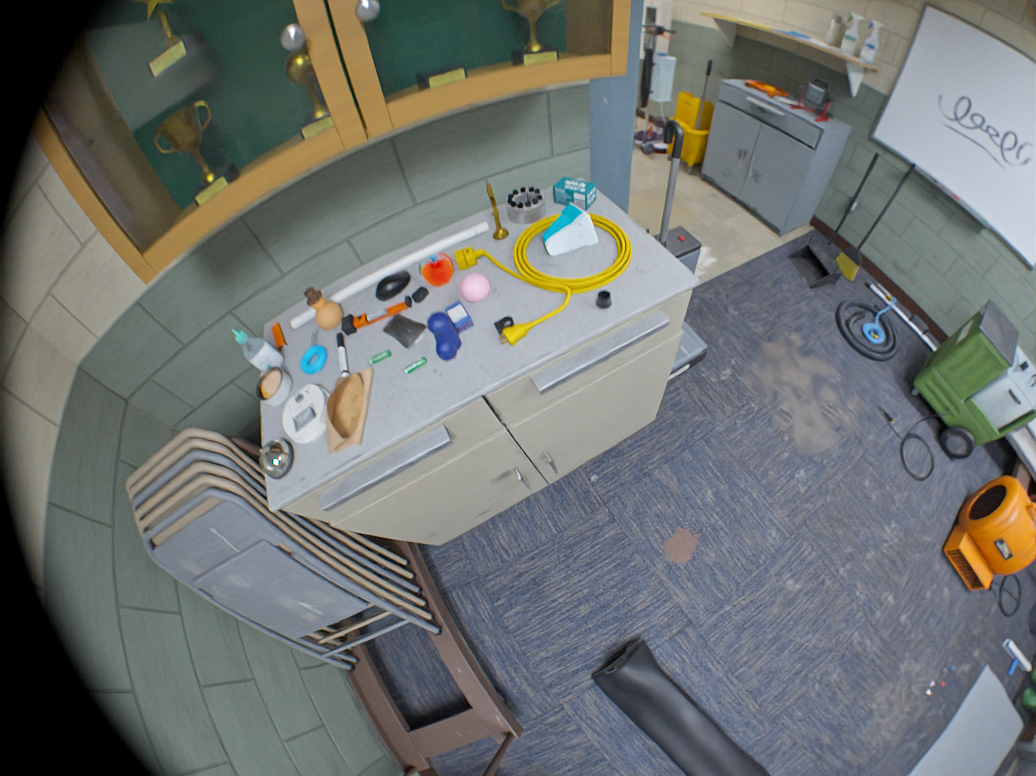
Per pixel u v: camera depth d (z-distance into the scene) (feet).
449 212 2.747
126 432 1.083
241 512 1.366
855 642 3.291
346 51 0.910
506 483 3.366
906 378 5.792
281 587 1.620
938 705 2.399
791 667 3.189
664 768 2.427
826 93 5.104
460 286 2.231
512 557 3.945
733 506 4.472
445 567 3.757
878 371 5.845
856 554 4.030
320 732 1.345
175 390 1.637
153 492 0.959
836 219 7.555
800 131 5.806
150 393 1.400
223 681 0.861
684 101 7.716
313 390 1.761
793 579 3.888
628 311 2.356
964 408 4.405
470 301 2.273
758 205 7.826
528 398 2.361
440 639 2.817
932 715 2.322
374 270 2.493
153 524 0.932
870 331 6.393
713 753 2.270
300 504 1.545
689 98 7.529
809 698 2.898
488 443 2.484
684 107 7.838
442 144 2.245
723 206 8.363
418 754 1.905
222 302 1.708
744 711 2.878
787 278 7.030
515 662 3.180
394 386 1.940
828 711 2.741
